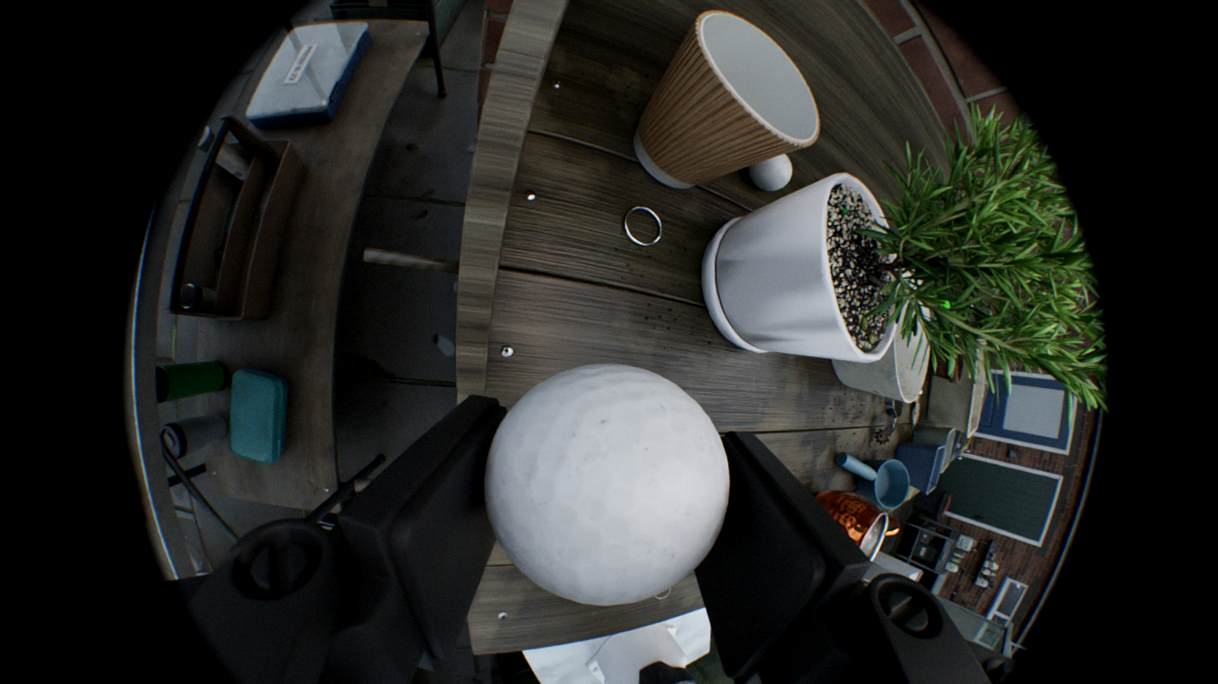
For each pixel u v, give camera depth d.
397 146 0.752
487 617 0.203
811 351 0.191
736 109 0.119
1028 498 1.917
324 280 0.524
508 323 0.191
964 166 0.077
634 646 0.429
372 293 0.804
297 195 0.455
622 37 0.163
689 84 0.124
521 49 0.070
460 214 0.882
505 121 0.088
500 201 0.111
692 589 0.284
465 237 0.118
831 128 0.214
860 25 0.097
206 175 0.221
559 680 0.427
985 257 0.077
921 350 0.315
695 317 0.246
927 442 0.487
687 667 1.593
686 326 0.243
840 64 0.138
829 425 0.347
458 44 0.738
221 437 0.418
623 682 0.381
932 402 0.546
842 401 0.356
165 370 0.243
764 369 0.284
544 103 0.178
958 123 0.160
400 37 0.457
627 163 0.209
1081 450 1.310
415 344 0.880
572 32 0.159
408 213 0.813
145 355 0.081
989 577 2.128
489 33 0.188
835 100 0.177
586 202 0.201
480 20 0.740
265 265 0.417
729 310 0.223
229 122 0.215
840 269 0.152
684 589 0.280
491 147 0.094
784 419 0.305
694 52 0.107
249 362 0.456
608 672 0.408
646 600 0.262
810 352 0.194
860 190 0.157
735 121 0.127
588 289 0.209
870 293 0.158
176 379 0.267
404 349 0.867
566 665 0.429
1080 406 1.382
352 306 0.781
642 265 0.223
